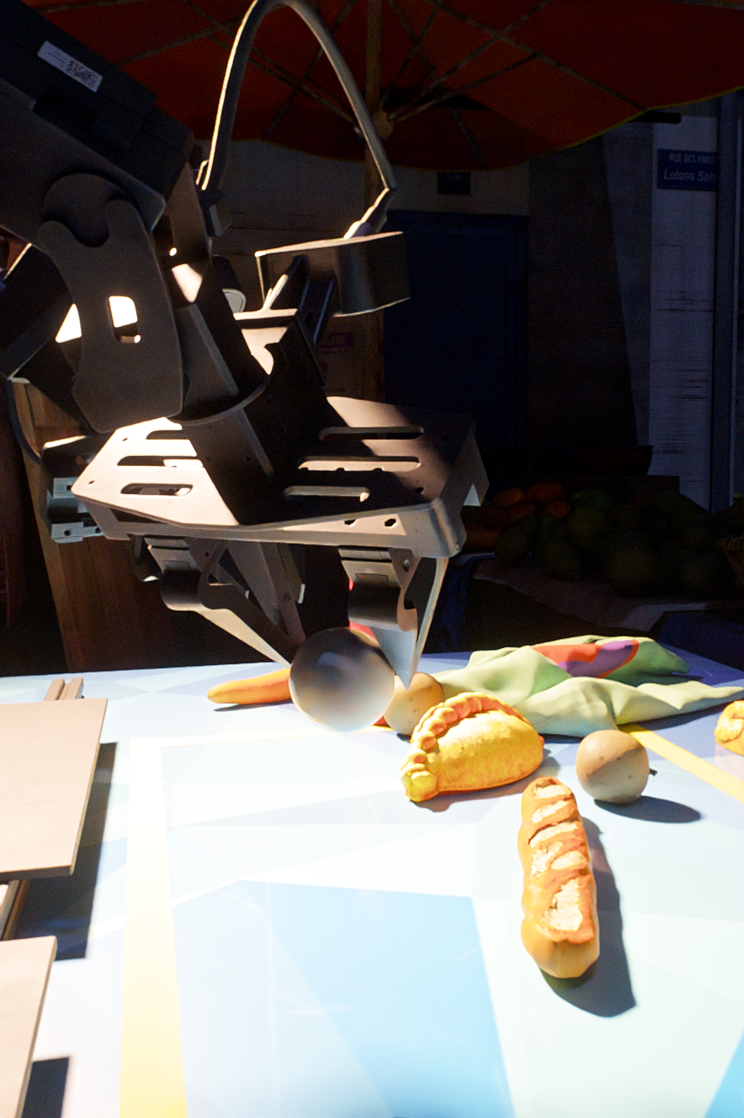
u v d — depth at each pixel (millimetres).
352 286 356
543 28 2966
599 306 4503
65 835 558
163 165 263
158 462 387
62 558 1399
